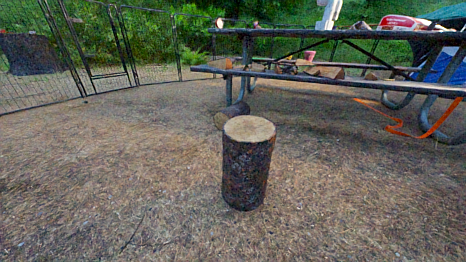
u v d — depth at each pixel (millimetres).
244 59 1772
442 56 2422
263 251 566
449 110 1237
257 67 1285
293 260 545
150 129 1305
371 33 1204
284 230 632
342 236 619
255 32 1450
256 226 642
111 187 787
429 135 1370
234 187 641
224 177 674
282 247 579
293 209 714
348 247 586
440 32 1092
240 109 1384
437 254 575
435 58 1474
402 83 1051
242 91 1934
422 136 1327
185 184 818
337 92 2500
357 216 694
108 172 872
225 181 673
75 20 1689
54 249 551
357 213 707
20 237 580
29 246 557
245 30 1468
